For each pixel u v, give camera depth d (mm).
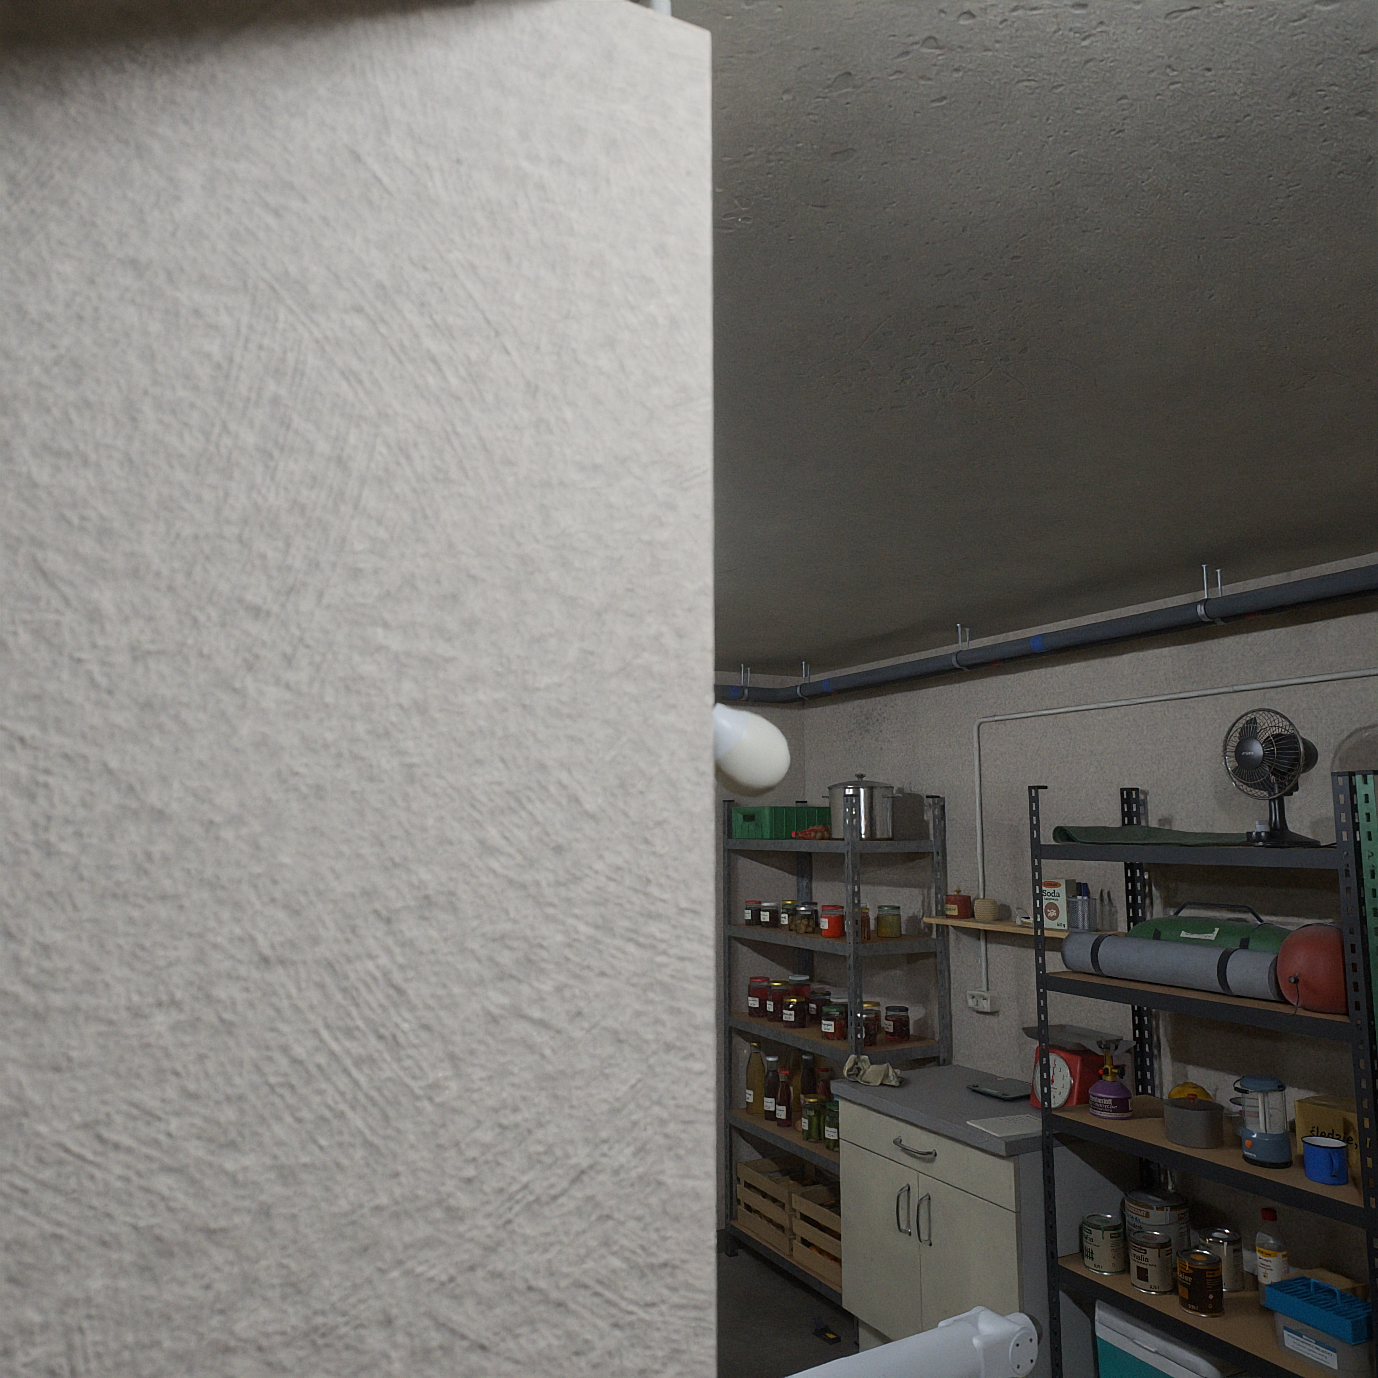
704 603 597
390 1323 482
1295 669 2835
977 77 976
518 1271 510
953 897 3745
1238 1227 2886
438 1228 496
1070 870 3460
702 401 611
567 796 548
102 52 487
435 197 552
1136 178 1129
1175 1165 2580
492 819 529
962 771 3927
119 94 488
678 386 605
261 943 475
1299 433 1861
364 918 496
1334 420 1801
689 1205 553
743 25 913
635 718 570
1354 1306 2321
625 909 556
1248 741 2602
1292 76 975
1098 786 3380
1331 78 978
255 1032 470
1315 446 1924
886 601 3241
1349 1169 2441
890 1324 3321
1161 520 2388
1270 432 1856
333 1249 475
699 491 604
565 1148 527
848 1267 3519
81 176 477
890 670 3878
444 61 562
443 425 540
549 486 563
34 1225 427
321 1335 469
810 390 1675
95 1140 439
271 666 490
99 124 483
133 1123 446
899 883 4204
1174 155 1090
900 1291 3289
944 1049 3868
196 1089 458
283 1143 471
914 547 2616
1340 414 1775
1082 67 964
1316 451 1950
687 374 609
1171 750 3154
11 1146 426
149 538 473
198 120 502
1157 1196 2926
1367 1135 2194
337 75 535
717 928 4538
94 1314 432
